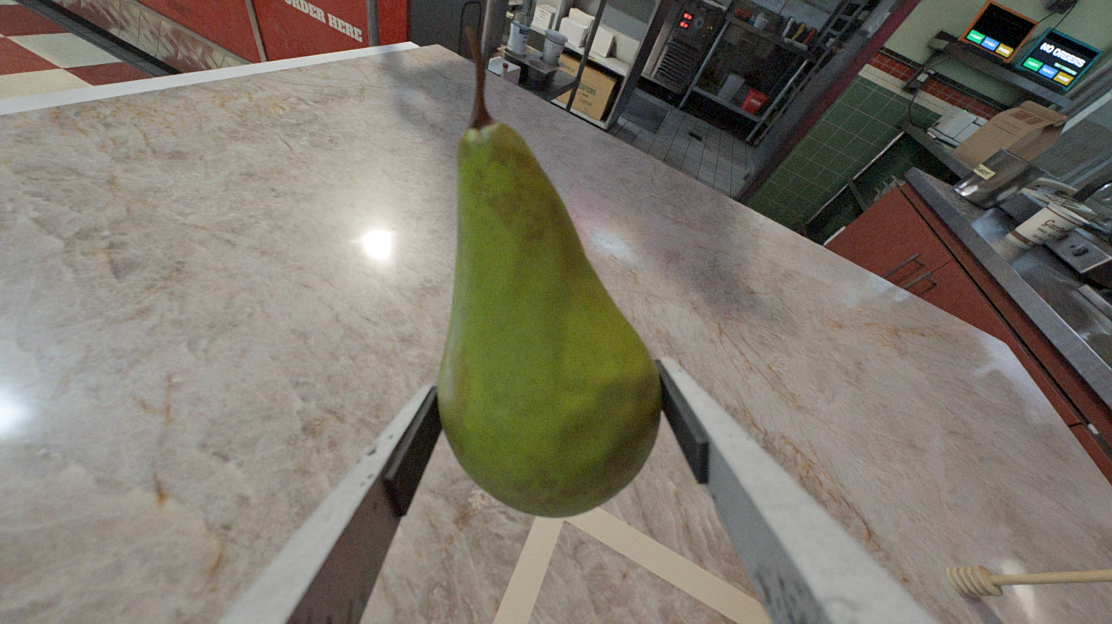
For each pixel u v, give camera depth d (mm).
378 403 255
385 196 396
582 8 2438
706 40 3560
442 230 390
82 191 288
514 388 70
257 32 1266
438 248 371
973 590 293
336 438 233
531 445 68
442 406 81
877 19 2053
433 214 402
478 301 74
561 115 709
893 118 1975
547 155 580
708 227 594
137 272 261
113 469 191
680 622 227
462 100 613
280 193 352
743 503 55
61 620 156
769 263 580
